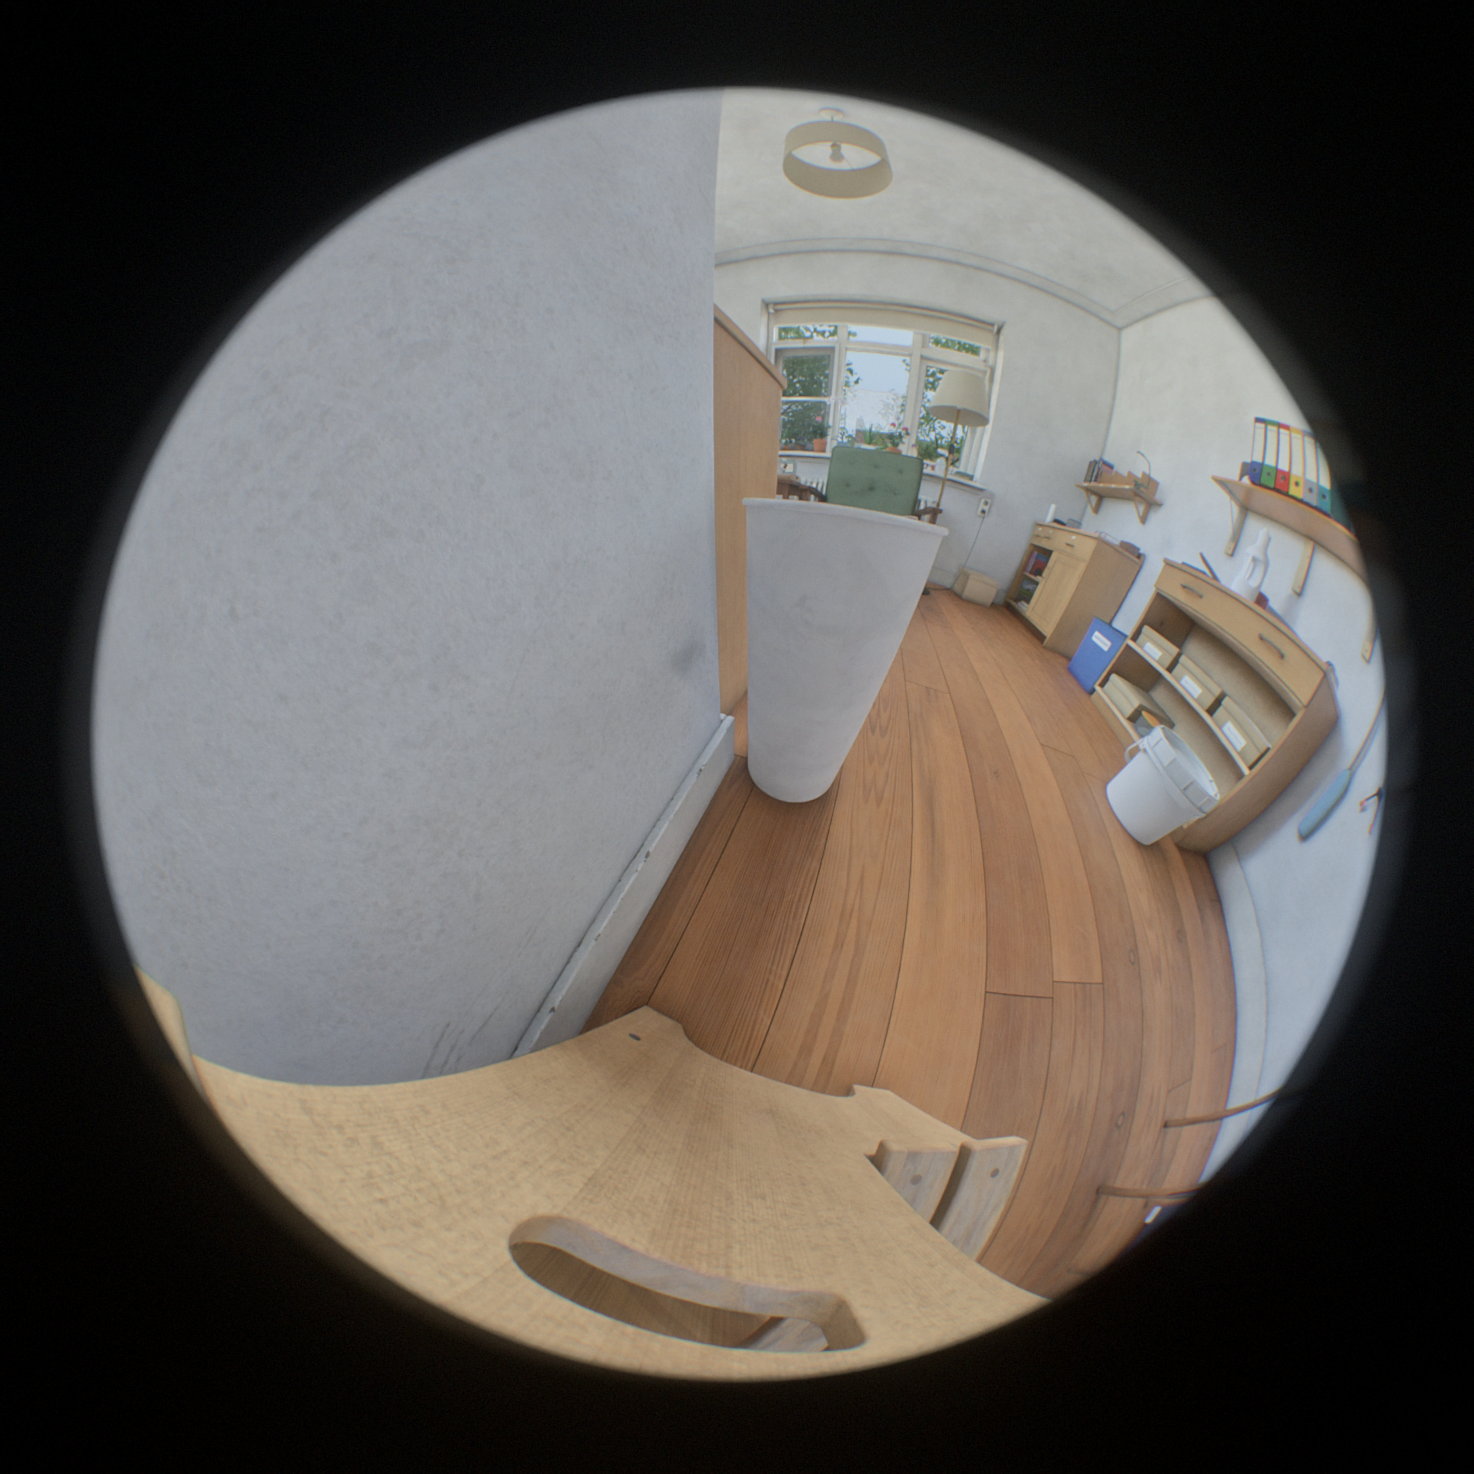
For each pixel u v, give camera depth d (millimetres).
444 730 111
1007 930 349
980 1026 249
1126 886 332
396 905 87
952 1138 82
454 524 82
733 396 276
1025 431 950
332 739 58
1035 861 433
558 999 218
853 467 1422
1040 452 991
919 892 424
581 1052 123
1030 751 667
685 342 126
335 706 57
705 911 414
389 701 81
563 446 110
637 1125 74
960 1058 221
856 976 337
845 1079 232
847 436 1594
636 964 349
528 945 192
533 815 184
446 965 114
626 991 319
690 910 414
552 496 121
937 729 726
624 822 311
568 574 156
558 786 203
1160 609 491
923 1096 194
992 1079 181
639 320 86
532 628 146
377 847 80
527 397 75
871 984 327
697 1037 281
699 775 457
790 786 518
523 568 126
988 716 778
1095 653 907
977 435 1234
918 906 406
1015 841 472
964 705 813
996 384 837
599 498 151
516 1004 177
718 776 562
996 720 765
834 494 1552
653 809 374
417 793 101
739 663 689
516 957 178
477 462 76
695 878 453
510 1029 166
